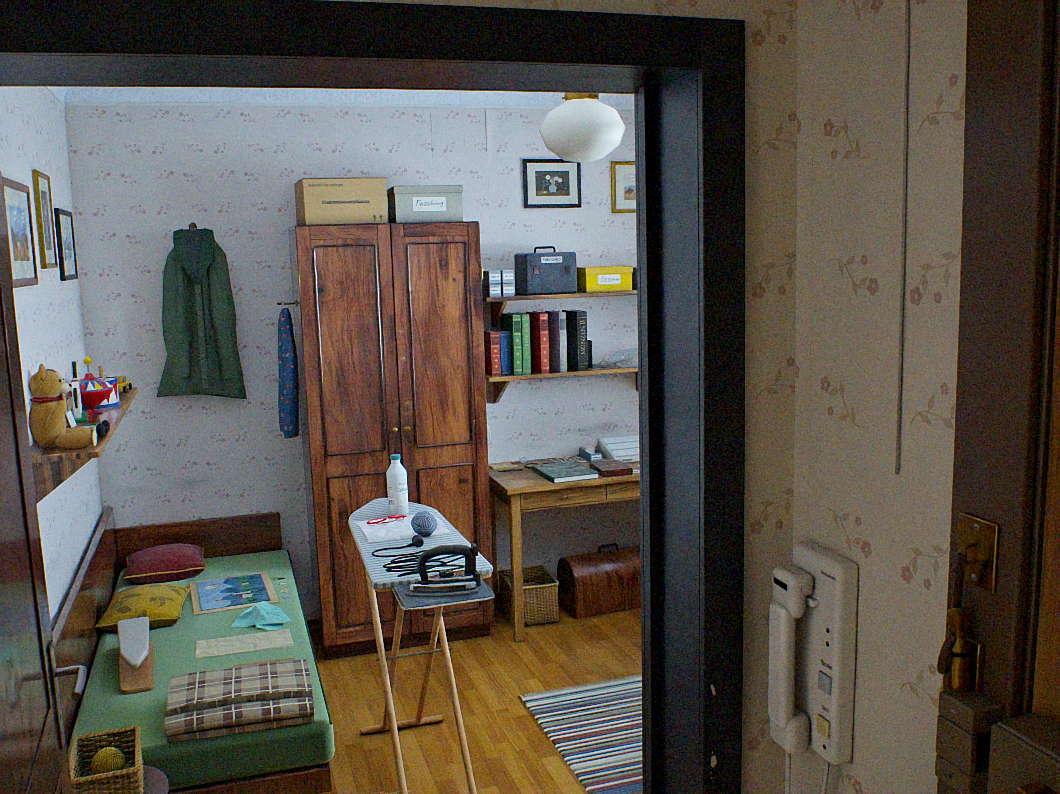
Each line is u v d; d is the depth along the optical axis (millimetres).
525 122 4759
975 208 783
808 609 1039
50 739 1737
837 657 999
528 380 4950
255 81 979
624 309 5057
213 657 3373
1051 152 722
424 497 4394
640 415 1200
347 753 3568
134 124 4223
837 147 973
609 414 5114
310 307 4119
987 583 797
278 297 4517
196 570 4205
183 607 3869
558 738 3625
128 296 4315
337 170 4518
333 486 4260
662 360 1128
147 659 3328
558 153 2964
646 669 1211
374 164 4565
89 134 4174
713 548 1065
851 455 991
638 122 1140
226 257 4340
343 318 4172
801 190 1040
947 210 832
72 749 2506
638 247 1167
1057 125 716
